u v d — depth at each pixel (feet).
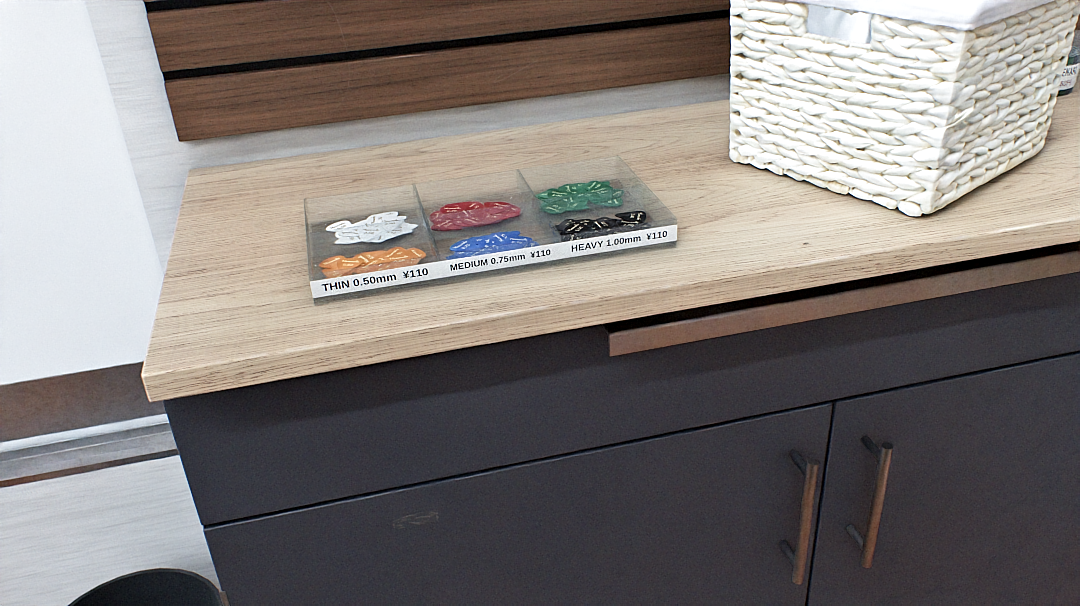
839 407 3.099
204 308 2.591
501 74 3.616
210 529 2.712
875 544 3.494
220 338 2.444
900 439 3.248
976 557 3.689
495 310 2.500
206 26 3.271
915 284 2.807
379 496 2.805
